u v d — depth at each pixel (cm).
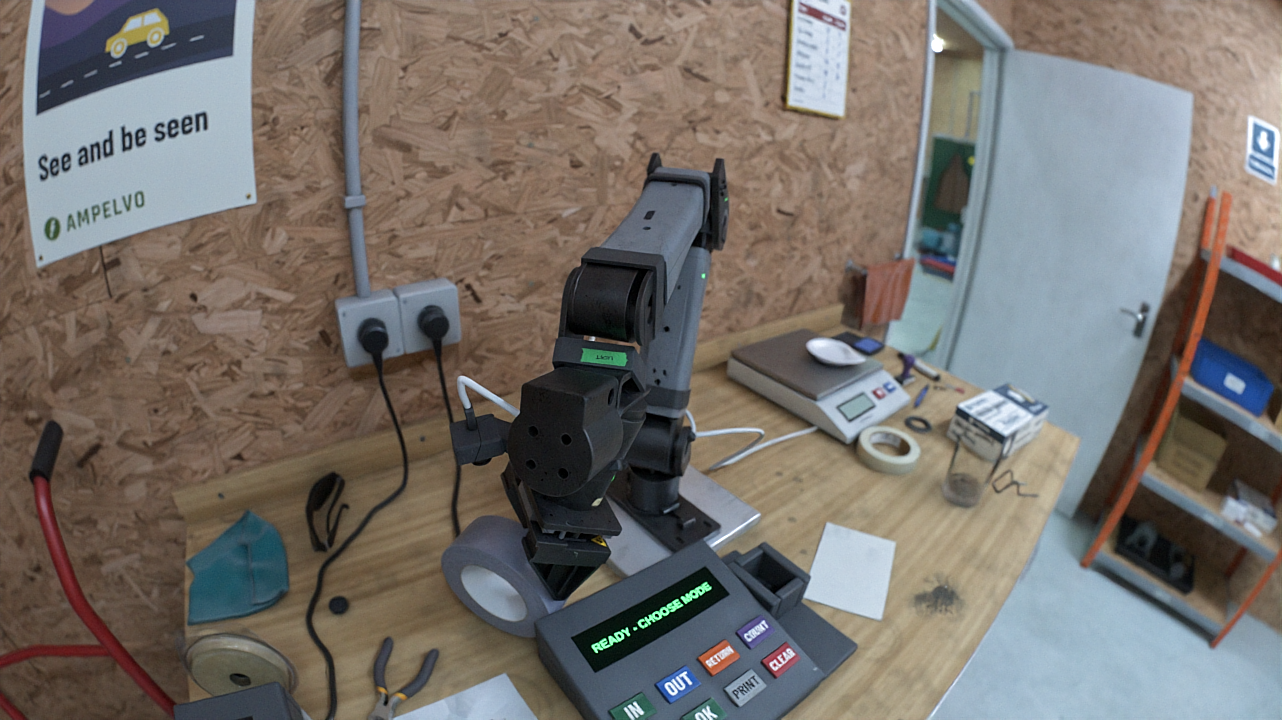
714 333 110.4
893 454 83.3
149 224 41.5
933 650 47.2
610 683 40.3
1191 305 129.0
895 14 109.1
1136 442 157.9
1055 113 155.6
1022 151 174.9
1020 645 128.2
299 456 64.1
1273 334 92.7
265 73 44.6
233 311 53.1
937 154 647.8
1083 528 176.1
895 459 77.8
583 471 31.6
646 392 42.8
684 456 60.7
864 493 74.0
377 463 72.0
